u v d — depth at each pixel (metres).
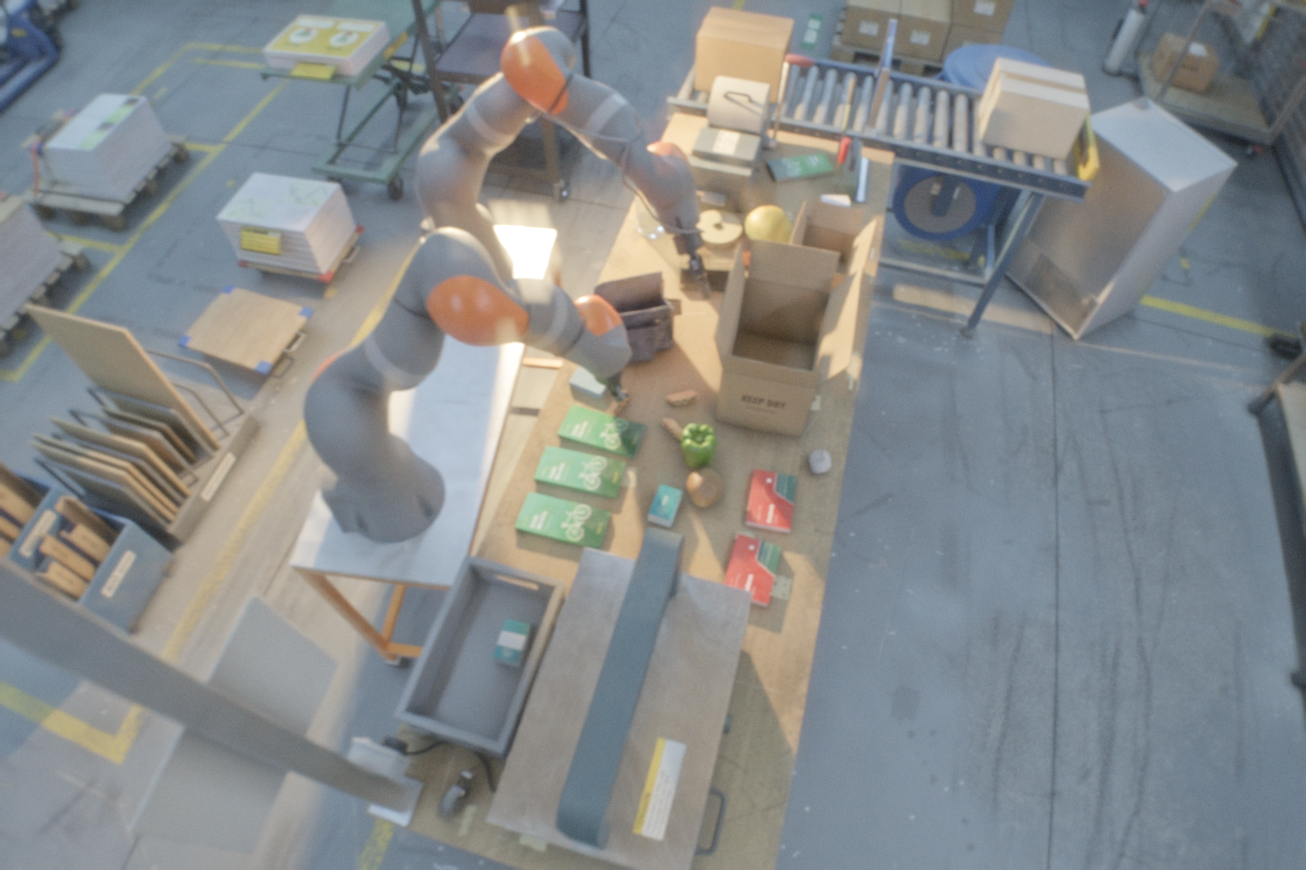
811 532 1.746
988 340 3.243
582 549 1.716
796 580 1.680
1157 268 3.092
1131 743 2.303
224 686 0.864
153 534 2.675
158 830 0.781
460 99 4.047
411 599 2.561
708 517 1.765
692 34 4.630
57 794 2.151
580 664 1.360
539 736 1.290
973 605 2.571
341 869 2.089
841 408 1.945
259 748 0.873
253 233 3.082
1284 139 4.050
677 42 4.572
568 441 1.879
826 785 2.247
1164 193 2.567
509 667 1.553
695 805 1.231
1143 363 3.189
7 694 2.317
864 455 2.906
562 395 1.958
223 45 4.624
